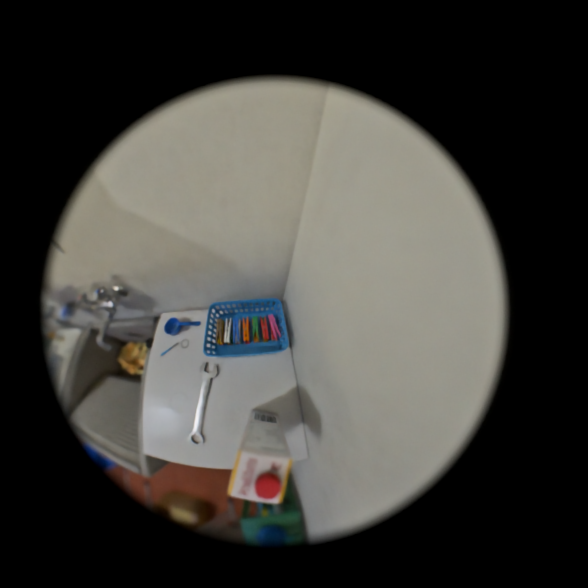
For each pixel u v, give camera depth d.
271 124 0.055
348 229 0.086
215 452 0.170
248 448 0.091
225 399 0.249
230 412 0.233
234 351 0.316
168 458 0.128
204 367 0.278
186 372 0.268
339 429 0.101
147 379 0.230
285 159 0.096
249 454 0.083
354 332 0.096
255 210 0.162
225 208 0.149
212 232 0.181
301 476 0.225
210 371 0.282
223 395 0.254
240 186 0.124
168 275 0.237
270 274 0.305
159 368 0.256
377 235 0.059
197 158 0.075
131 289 0.230
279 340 0.346
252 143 0.074
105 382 0.263
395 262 0.051
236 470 0.070
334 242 0.110
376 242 0.062
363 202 0.061
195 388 0.251
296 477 0.292
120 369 0.420
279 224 0.190
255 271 0.288
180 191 0.105
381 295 0.066
